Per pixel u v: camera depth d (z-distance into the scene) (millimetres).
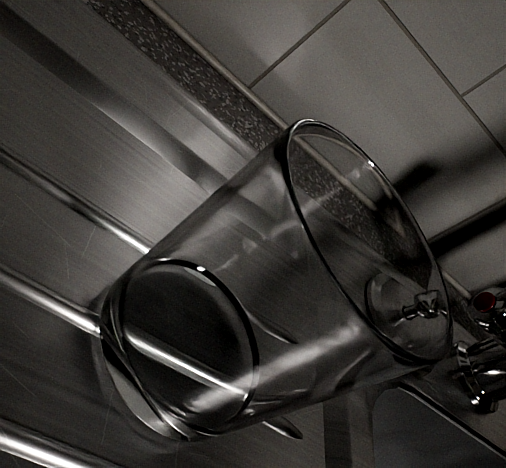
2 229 179
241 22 328
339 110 367
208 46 340
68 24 250
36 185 199
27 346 165
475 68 341
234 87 353
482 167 394
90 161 226
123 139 249
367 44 334
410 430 351
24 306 171
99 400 174
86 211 208
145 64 279
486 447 366
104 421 172
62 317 179
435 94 355
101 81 248
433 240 448
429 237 445
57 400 164
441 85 351
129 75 266
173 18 329
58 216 199
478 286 484
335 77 350
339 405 261
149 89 273
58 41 239
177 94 289
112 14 288
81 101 240
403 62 341
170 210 248
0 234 178
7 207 185
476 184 405
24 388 158
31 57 231
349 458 244
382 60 341
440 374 360
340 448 246
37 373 163
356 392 275
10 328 164
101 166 229
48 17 242
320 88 356
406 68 344
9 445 146
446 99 357
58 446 154
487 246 449
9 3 228
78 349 178
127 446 173
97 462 160
